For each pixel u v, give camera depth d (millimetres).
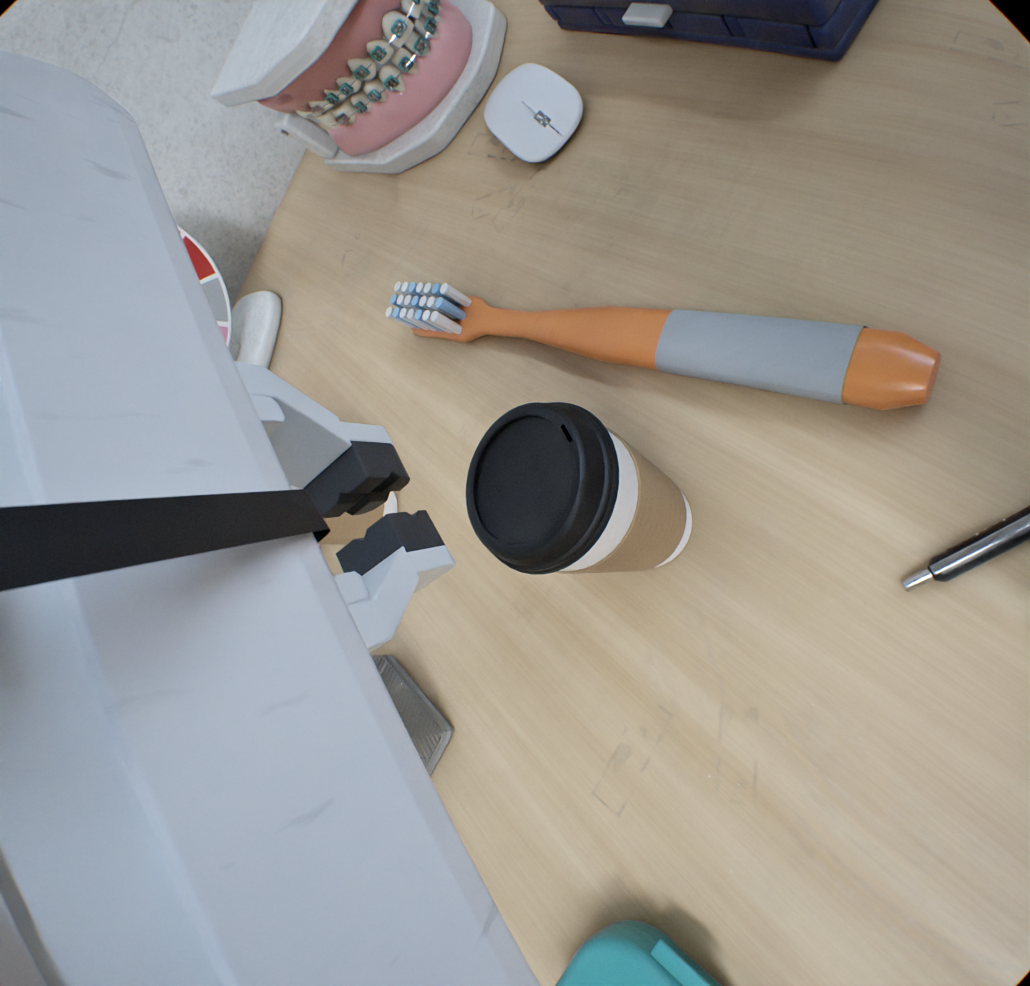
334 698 78
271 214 684
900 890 200
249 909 56
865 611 229
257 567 80
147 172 107
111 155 100
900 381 216
